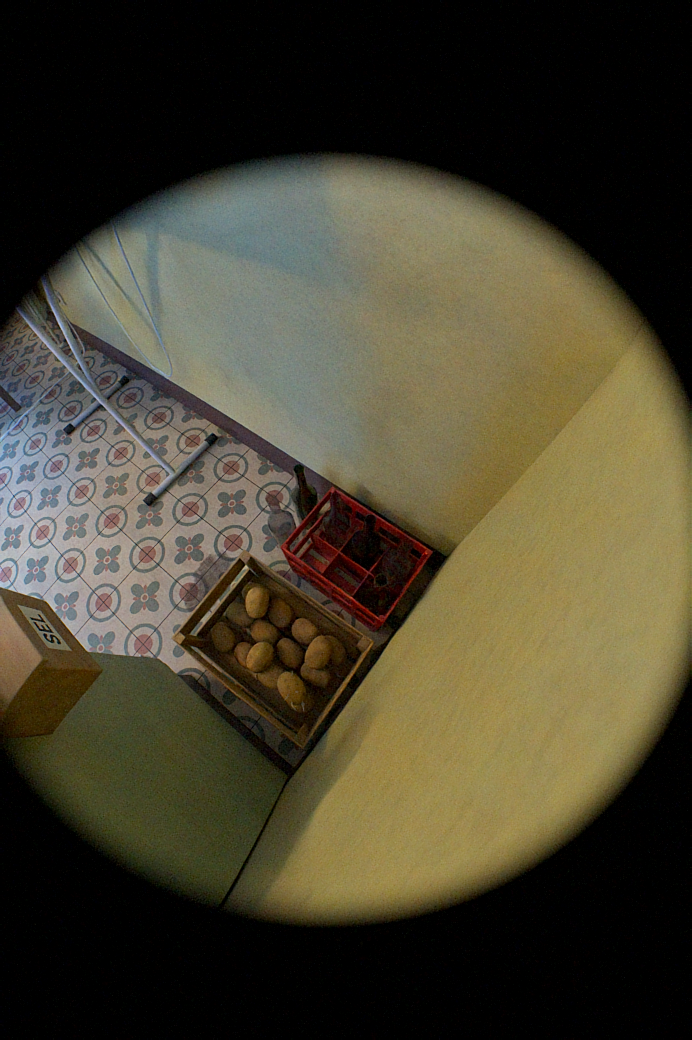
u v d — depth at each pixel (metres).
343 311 0.473
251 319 0.616
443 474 0.629
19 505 1.147
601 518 0.146
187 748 0.545
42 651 0.273
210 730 0.680
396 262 0.364
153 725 0.532
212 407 1.107
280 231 0.417
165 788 0.405
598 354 0.302
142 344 1.047
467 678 0.182
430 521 0.794
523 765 0.089
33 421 1.301
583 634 0.105
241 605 0.897
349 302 0.453
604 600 0.105
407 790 0.149
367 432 0.677
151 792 0.378
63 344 1.482
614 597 0.100
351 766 0.287
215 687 0.905
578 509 0.183
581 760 0.070
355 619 0.959
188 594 1.003
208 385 0.985
